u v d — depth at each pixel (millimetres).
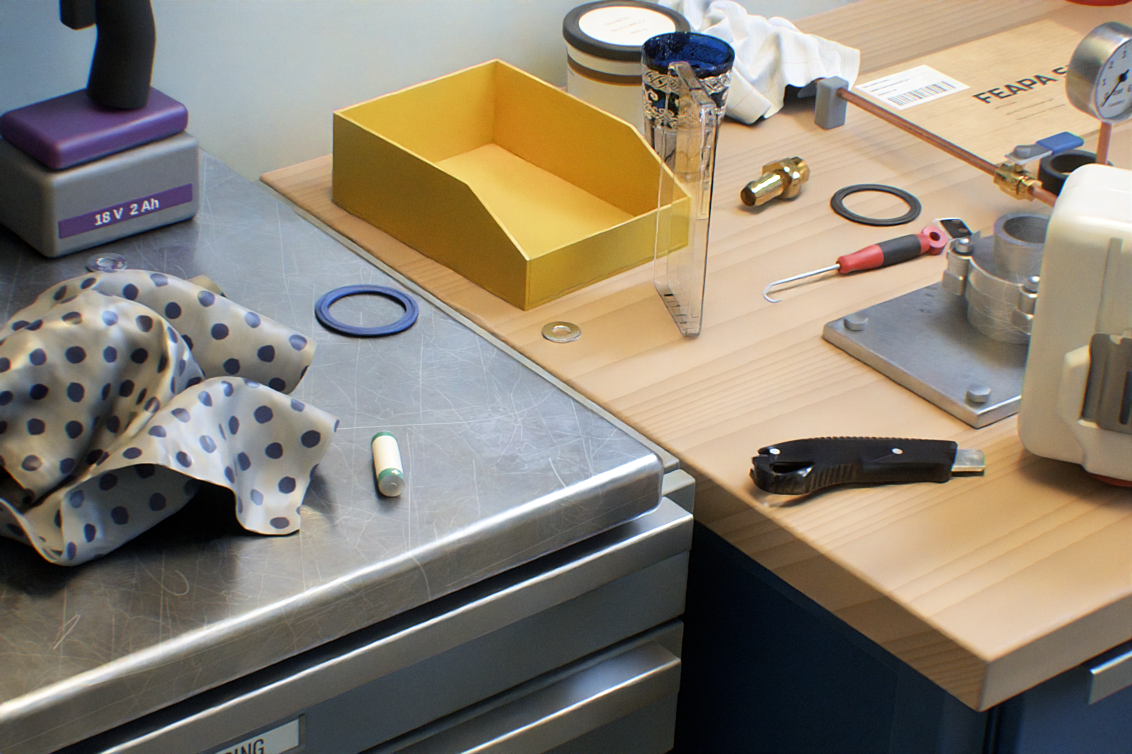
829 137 2191
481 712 1728
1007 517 1749
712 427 1822
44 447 1598
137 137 1865
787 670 1886
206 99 2037
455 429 1709
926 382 1859
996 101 2251
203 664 1529
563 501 1656
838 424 1833
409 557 1597
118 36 1850
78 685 1483
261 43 2046
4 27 1907
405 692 1678
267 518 1612
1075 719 1762
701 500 1789
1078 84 1955
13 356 1586
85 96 1888
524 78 2096
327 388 1743
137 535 1581
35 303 1646
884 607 1681
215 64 2029
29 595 1545
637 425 1822
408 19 2122
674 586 1792
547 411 1732
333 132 2033
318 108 2104
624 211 2062
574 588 1691
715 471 1778
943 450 1785
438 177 1960
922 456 1776
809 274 1985
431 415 1722
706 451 1797
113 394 1621
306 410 1634
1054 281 1711
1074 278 1704
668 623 1811
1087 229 1691
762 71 2209
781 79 2203
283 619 1553
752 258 2018
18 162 1853
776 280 1992
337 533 1609
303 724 1633
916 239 2022
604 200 2073
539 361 1885
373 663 1610
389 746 1692
